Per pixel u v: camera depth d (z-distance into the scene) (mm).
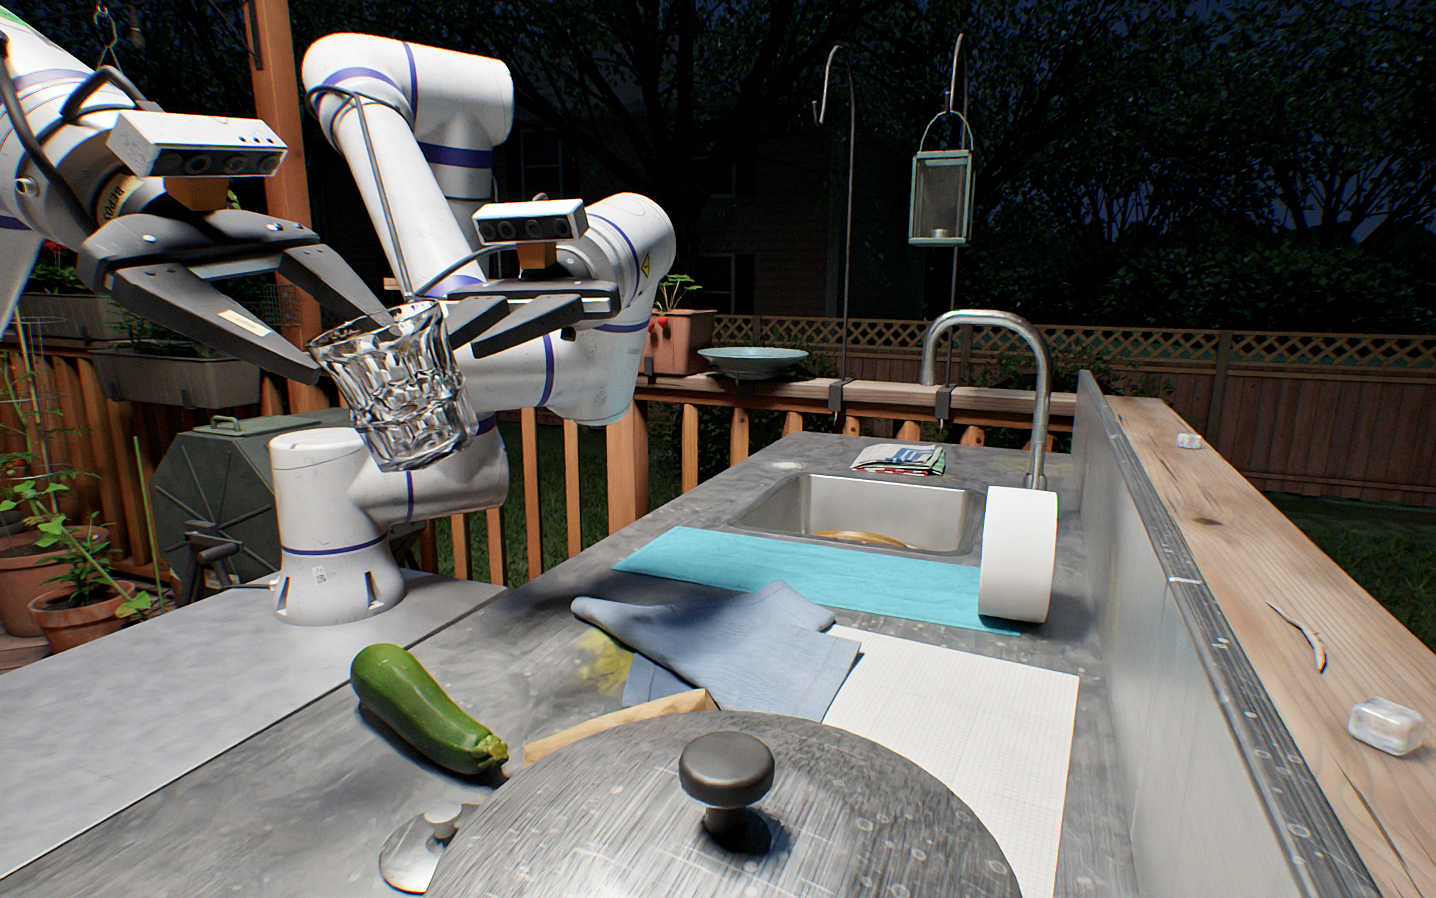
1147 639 503
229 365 2494
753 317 8624
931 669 720
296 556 1194
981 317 1136
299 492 1169
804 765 275
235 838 492
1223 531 791
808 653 728
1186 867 349
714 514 1202
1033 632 803
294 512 1177
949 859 240
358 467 1201
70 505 3269
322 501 1176
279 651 1112
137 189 452
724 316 8777
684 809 248
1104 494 867
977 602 875
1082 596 899
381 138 899
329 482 1175
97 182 449
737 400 2028
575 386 787
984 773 566
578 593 889
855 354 8280
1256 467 7137
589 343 779
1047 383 1121
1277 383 6950
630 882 218
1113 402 1688
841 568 977
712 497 1297
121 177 452
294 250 511
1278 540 765
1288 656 521
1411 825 359
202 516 1974
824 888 217
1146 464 1091
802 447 1706
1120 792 549
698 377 2033
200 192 457
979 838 255
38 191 436
